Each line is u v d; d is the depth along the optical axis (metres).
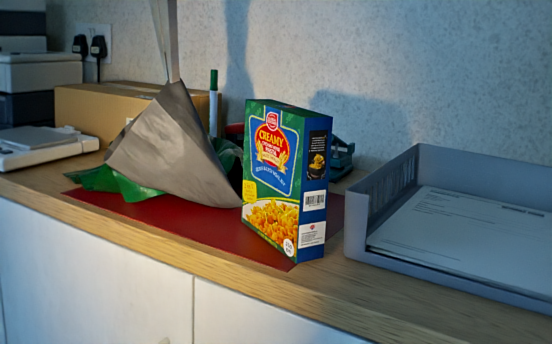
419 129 0.870
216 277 0.519
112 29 1.224
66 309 0.678
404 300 0.454
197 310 0.544
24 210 0.697
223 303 0.523
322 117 0.492
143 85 1.082
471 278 0.492
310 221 0.509
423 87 0.855
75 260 0.648
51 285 0.689
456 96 0.829
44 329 0.718
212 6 1.057
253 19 1.010
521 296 0.444
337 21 0.918
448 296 0.466
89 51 1.269
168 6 0.562
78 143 0.855
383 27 0.875
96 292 0.635
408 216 0.649
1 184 0.717
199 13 1.078
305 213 0.504
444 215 0.663
